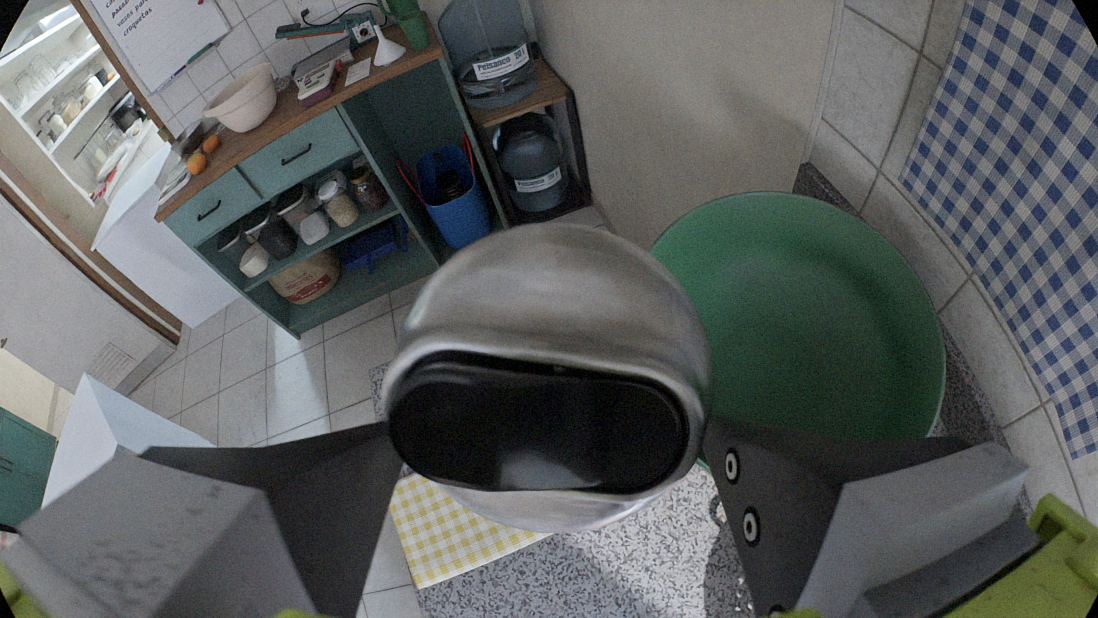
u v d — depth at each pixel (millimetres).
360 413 1516
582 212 1800
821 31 335
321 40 1165
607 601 343
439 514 408
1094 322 112
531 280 84
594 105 1223
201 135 1125
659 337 82
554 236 87
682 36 605
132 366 1759
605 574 356
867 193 388
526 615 347
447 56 1414
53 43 1020
